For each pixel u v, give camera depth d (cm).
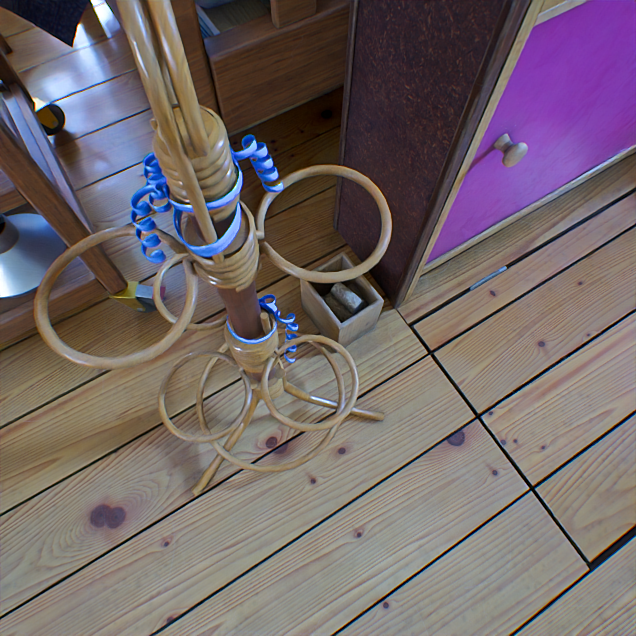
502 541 59.8
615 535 60.1
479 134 41.7
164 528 60.5
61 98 91.3
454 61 37.0
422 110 43.5
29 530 60.5
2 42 93.7
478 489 62.4
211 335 71.3
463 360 69.7
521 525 60.6
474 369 69.1
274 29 50.1
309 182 83.0
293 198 81.7
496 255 77.0
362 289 65.8
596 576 58.2
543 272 75.7
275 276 75.4
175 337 25.6
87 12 101.4
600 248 77.5
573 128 54.3
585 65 43.2
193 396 67.5
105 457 64.1
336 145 86.5
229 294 32.4
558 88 44.0
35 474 63.2
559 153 58.6
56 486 62.6
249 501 61.8
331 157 85.3
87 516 61.1
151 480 62.9
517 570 58.5
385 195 57.9
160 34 13.6
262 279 75.2
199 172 20.6
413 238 57.0
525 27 32.6
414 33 39.5
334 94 91.7
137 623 56.3
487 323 72.1
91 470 63.4
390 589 57.7
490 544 59.7
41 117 82.0
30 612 56.8
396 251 62.8
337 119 89.1
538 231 78.8
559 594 58.2
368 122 53.0
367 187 31.5
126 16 13.1
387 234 30.2
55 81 93.0
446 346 70.6
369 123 52.9
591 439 65.0
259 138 87.2
